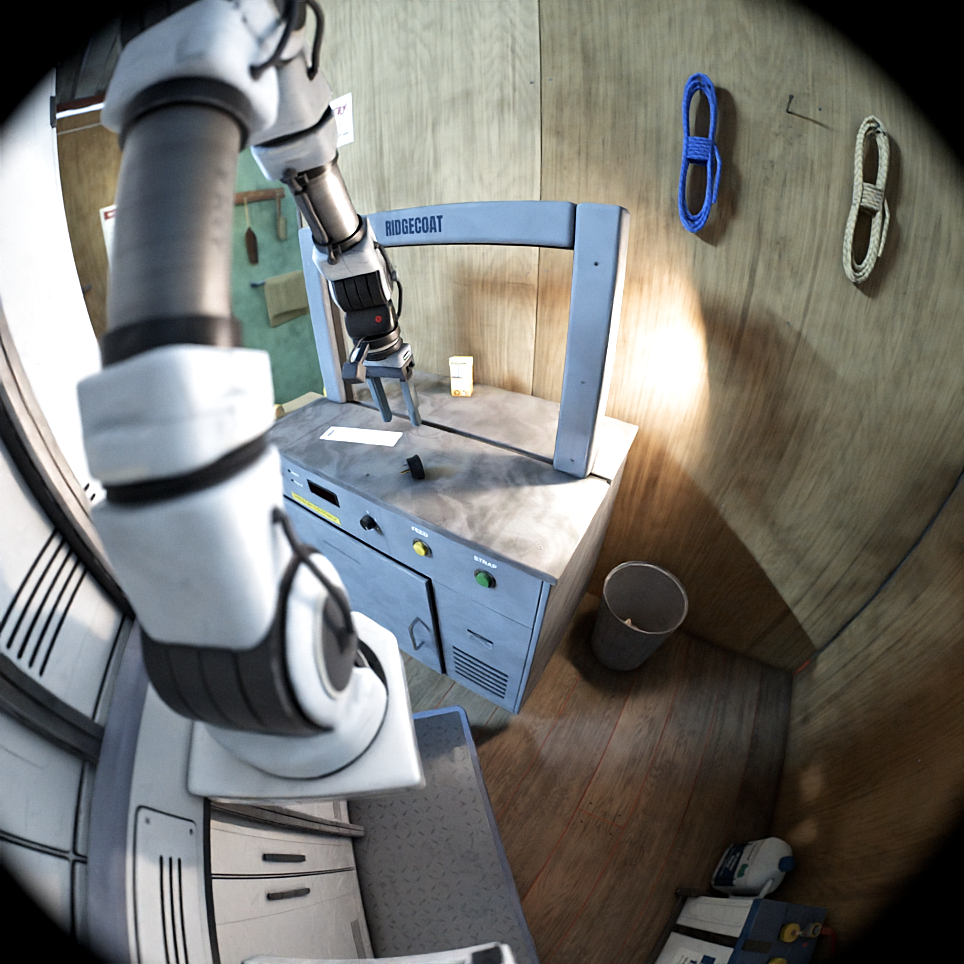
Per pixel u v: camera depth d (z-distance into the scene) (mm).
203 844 180
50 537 170
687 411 834
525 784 865
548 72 506
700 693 1023
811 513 746
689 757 863
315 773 209
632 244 687
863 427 567
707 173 481
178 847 148
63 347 185
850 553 709
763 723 891
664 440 912
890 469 555
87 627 192
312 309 868
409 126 738
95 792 119
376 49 593
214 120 96
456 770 780
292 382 2483
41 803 84
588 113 539
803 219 440
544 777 878
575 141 598
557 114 571
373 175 886
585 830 743
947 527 440
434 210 559
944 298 303
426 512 662
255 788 206
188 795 192
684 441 880
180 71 67
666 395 845
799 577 844
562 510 659
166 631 149
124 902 75
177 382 113
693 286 666
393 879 559
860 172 284
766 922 260
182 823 166
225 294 142
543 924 542
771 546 863
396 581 847
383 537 787
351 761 232
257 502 156
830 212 394
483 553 605
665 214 606
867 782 388
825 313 515
